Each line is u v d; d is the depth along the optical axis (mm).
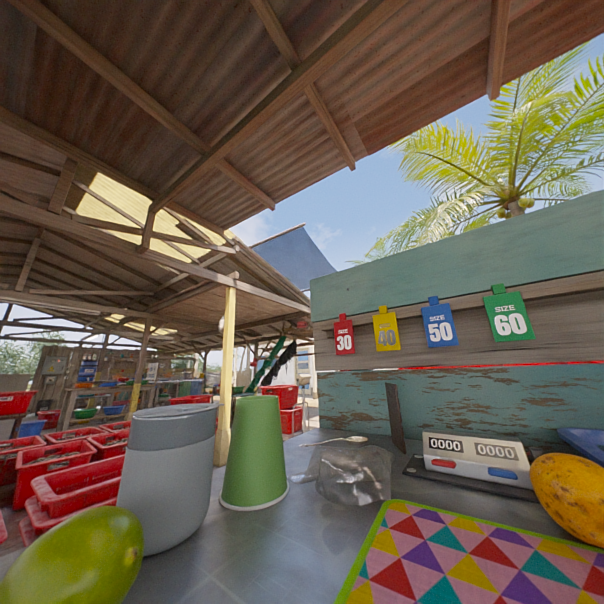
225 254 3396
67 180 1875
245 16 1101
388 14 939
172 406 278
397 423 425
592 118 4117
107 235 2034
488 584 152
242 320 5640
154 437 208
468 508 240
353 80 1331
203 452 228
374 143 1708
